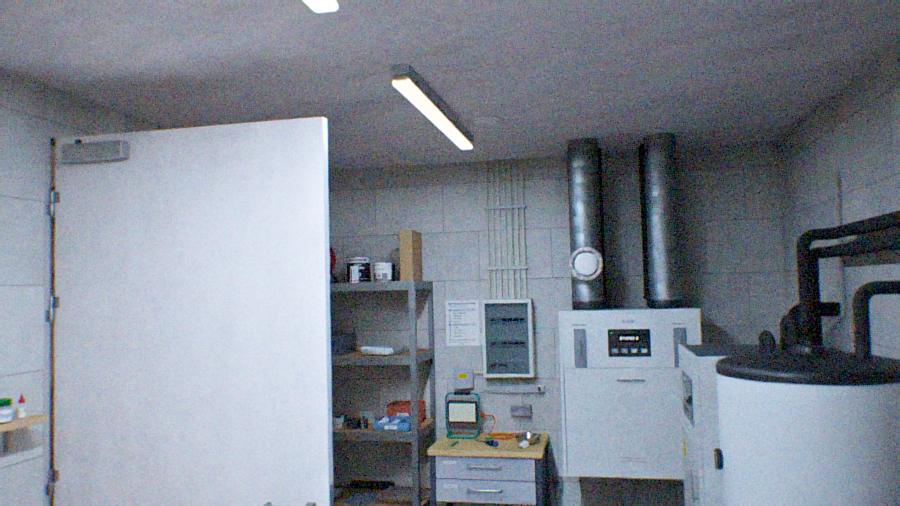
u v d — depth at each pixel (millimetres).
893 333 2465
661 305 3603
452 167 4362
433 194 4380
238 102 2859
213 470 2372
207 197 2423
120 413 2457
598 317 3587
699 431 2725
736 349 3001
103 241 2502
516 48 2298
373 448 4388
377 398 4397
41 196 2509
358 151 3923
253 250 2377
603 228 3994
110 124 2877
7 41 2119
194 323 2412
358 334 4443
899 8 2040
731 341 3973
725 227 4007
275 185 2371
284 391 2331
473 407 4131
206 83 2591
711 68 2566
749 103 3086
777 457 2090
